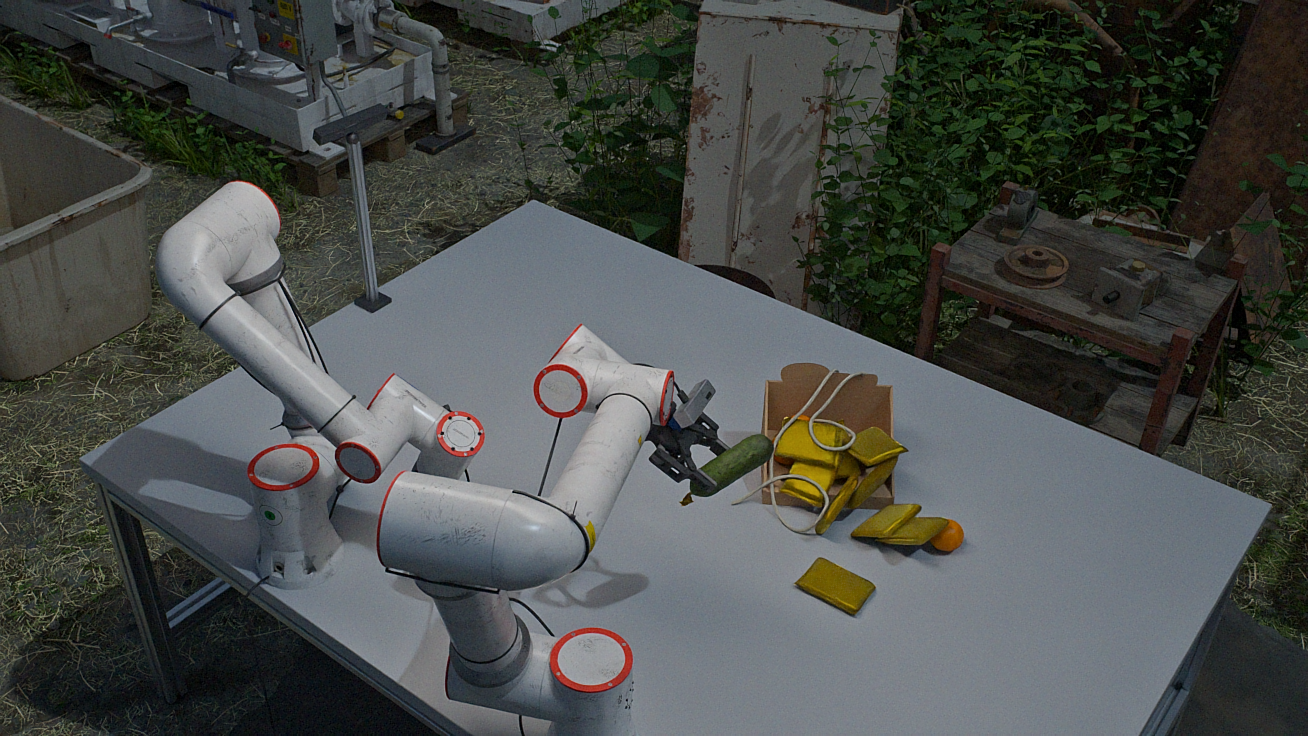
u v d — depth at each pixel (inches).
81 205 145.40
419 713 82.65
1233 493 96.60
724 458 77.59
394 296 116.70
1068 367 144.74
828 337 112.27
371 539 91.73
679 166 150.36
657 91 147.24
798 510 94.61
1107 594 88.22
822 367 96.22
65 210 144.41
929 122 135.50
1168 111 191.88
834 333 112.77
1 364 149.69
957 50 145.54
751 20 141.66
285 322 84.74
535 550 58.58
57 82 207.73
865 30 139.60
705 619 86.01
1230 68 182.35
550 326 113.16
